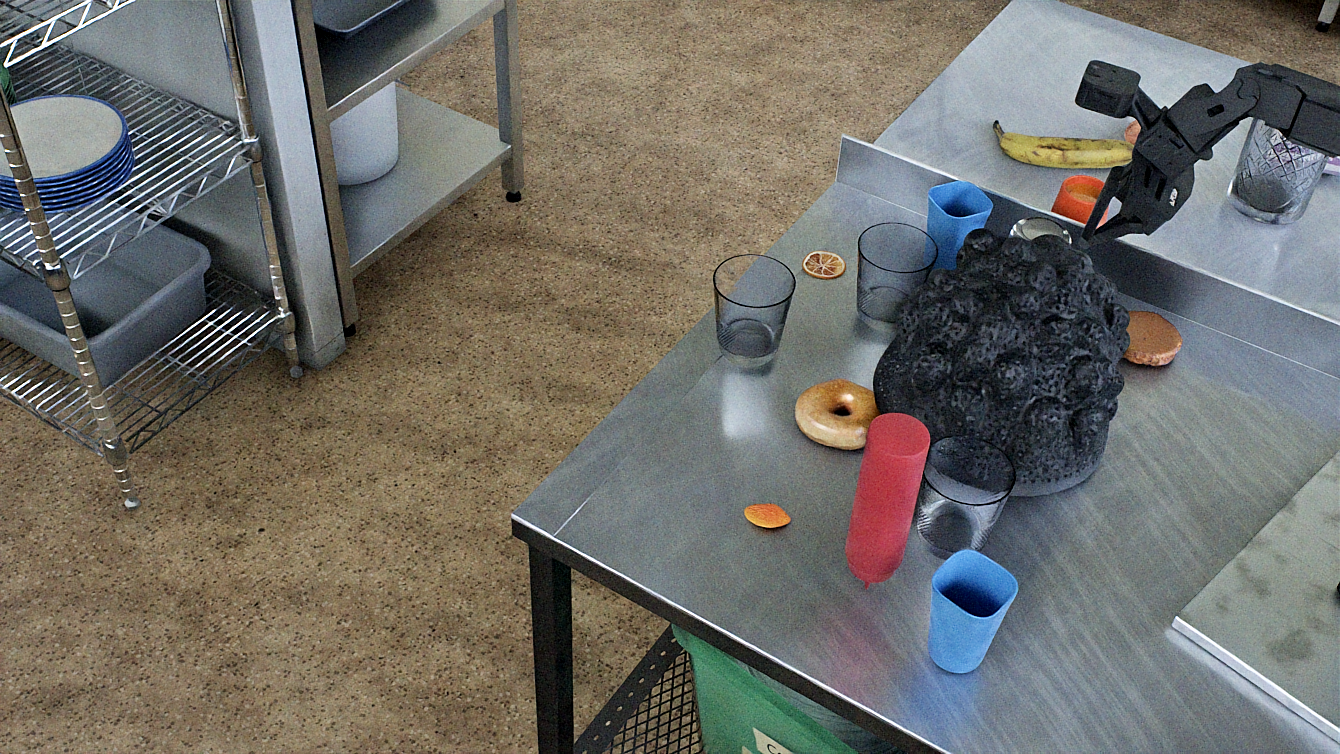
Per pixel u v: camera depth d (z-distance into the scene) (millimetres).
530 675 2311
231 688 2273
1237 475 1452
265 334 2642
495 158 3078
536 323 2932
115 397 2734
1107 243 1627
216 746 2197
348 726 2231
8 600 2381
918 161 1835
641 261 3091
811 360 1554
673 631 1906
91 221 2742
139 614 2370
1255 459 1469
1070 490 1428
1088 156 1808
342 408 2734
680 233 3167
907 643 1286
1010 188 1799
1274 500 1429
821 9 3912
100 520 2513
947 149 1857
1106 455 1466
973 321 1350
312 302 2695
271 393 2757
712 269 3080
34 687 2261
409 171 3027
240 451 2644
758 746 1613
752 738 1625
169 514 2528
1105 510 1411
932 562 1355
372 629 2365
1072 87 1978
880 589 1329
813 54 3739
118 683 2272
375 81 2625
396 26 2757
